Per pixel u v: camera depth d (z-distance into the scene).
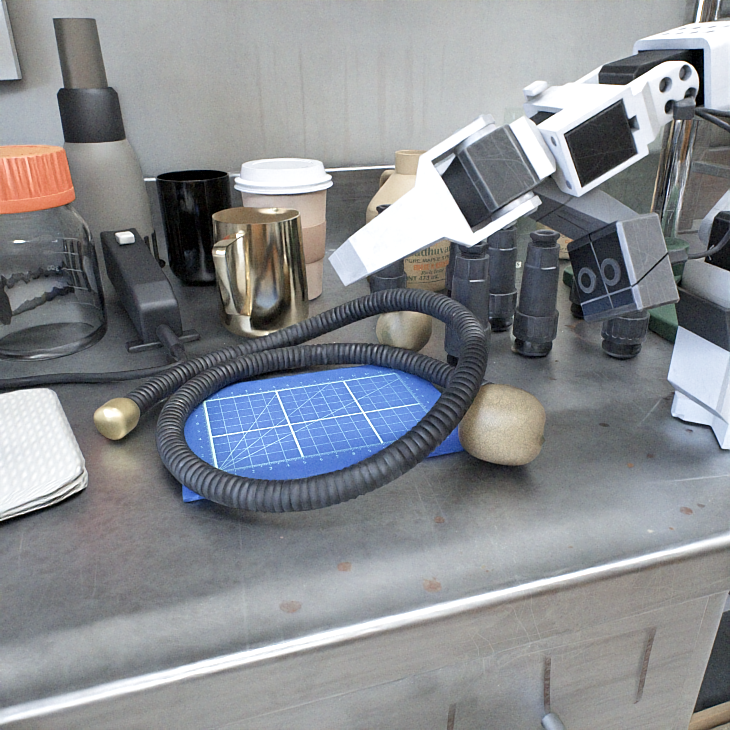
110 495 0.360
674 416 0.435
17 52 0.658
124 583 0.300
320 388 0.470
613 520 0.338
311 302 0.645
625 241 0.288
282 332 0.511
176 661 0.260
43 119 0.688
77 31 0.559
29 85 0.673
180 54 0.701
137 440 0.412
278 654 0.266
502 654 0.325
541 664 0.337
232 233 0.512
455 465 0.384
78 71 0.570
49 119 0.690
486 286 0.470
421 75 0.782
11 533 0.332
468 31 0.777
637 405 0.449
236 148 0.755
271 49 0.724
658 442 0.406
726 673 0.968
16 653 0.265
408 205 0.275
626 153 0.276
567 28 0.810
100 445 0.407
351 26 0.738
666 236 0.653
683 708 0.454
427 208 0.275
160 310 0.535
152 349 0.542
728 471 0.377
